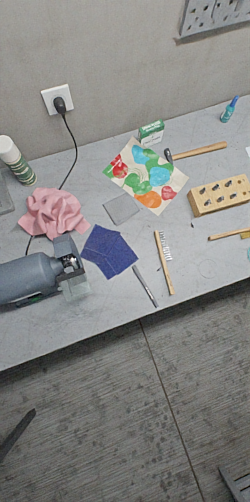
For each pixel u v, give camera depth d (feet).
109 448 4.932
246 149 3.170
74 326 2.627
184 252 2.845
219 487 4.832
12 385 5.143
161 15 2.024
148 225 2.910
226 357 5.371
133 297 2.712
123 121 3.026
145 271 2.782
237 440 5.022
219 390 5.220
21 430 4.325
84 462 4.869
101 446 4.937
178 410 5.114
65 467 4.843
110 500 4.740
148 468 4.874
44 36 1.872
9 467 4.820
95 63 2.210
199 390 5.209
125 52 2.212
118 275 2.764
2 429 4.962
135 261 2.783
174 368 5.292
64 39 1.940
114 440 4.965
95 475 4.826
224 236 2.843
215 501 4.777
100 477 4.820
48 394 5.121
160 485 4.815
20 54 1.932
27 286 2.124
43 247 2.816
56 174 3.029
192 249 2.856
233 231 2.835
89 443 4.943
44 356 5.282
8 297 2.138
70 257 2.235
